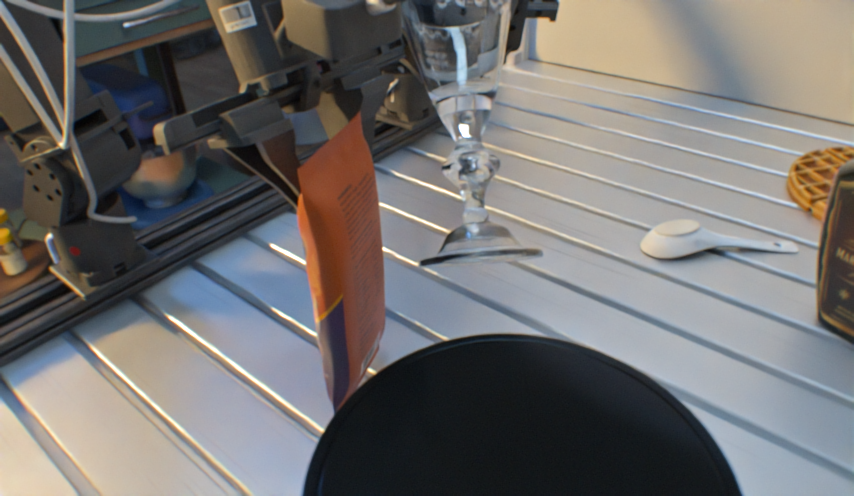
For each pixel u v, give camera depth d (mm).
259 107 352
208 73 3305
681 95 892
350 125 380
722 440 414
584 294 554
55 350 519
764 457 401
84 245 531
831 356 469
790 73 810
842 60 767
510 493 236
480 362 292
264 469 414
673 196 669
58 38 485
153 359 505
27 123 477
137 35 1307
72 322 539
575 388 277
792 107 826
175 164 1568
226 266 606
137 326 539
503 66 1031
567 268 575
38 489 409
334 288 377
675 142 773
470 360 294
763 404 436
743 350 479
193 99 3003
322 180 353
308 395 465
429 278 588
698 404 447
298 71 380
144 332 533
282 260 609
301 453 423
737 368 465
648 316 519
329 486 243
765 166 712
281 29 343
